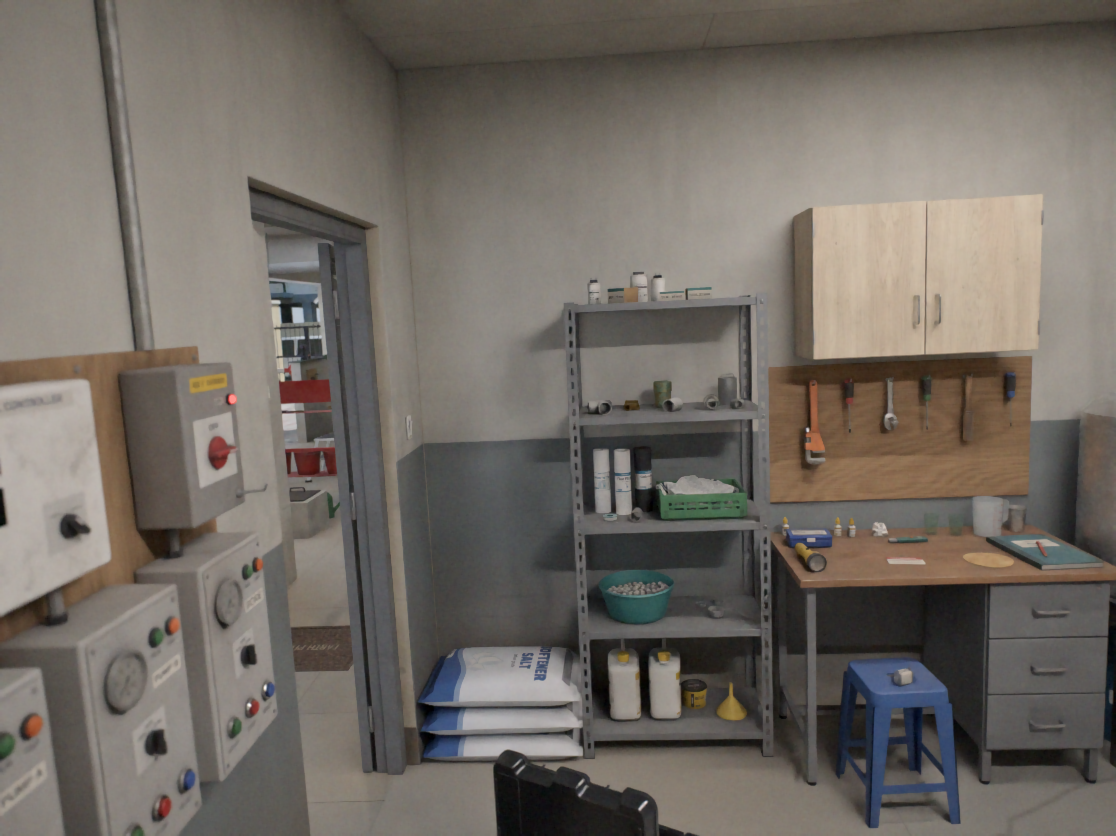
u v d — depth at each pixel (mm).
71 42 1165
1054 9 2720
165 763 1114
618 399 3148
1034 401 3051
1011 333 2754
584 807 1813
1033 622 2586
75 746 967
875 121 2951
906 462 3100
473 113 3036
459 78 3022
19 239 1046
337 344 2741
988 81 2909
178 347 1405
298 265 7850
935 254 2734
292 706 1851
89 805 977
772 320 3071
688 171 3016
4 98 1030
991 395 3046
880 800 2491
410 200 3094
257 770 1662
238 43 1707
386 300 2771
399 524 2855
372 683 2890
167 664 1128
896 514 3142
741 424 3119
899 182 2975
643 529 2837
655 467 3175
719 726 2964
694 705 3101
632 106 2997
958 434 3073
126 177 1251
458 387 3181
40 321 1079
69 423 1004
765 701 2891
